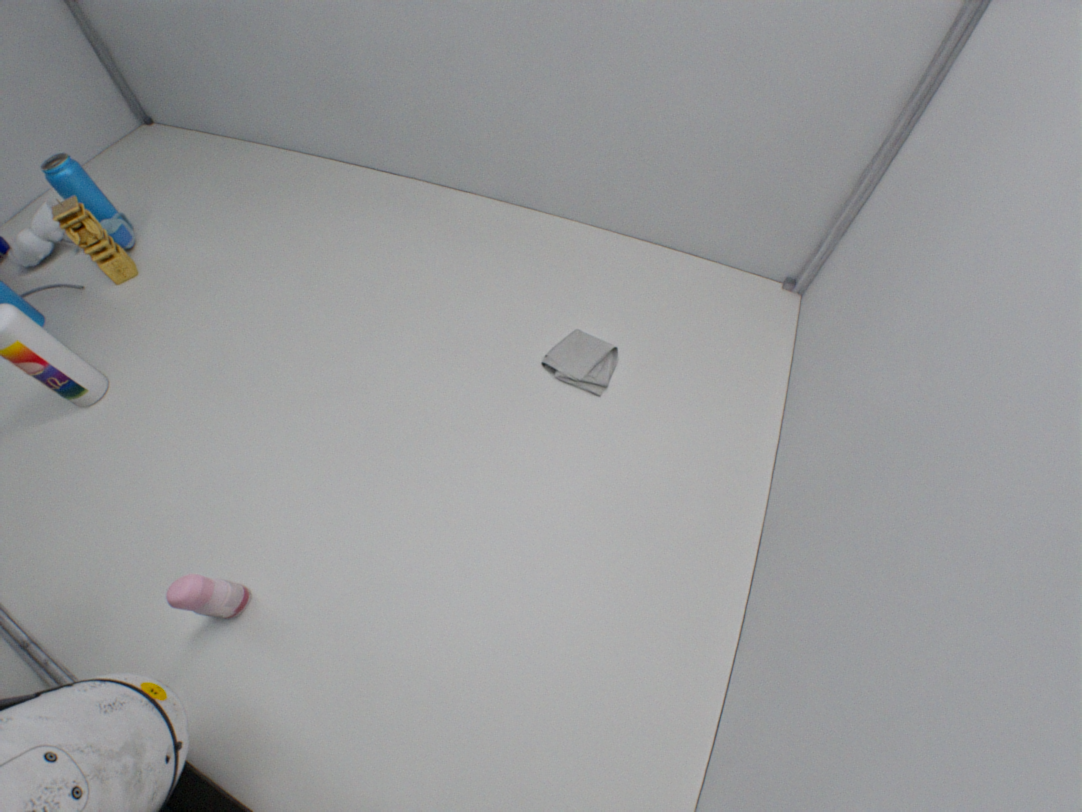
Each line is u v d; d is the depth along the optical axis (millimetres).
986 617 212
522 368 727
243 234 912
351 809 434
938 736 209
